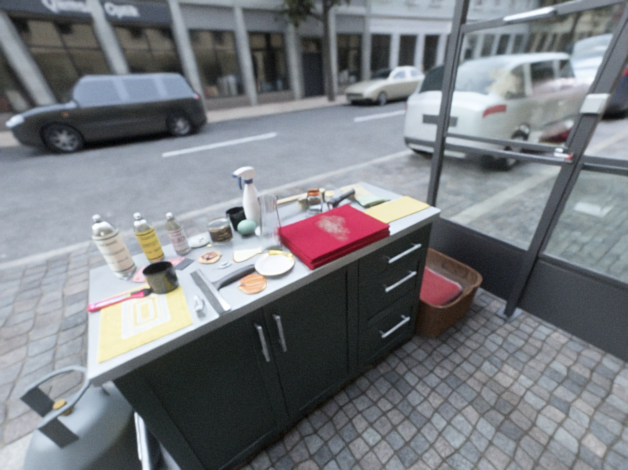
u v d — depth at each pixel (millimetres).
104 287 894
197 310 742
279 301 903
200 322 744
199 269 930
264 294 829
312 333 1087
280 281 875
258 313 869
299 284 897
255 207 1140
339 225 1070
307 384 1215
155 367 731
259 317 879
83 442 929
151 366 723
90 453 934
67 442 907
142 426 971
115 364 646
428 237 1309
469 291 1645
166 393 793
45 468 898
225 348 856
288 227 1082
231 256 1011
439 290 1807
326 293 1038
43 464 898
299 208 1322
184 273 937
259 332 849
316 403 1317
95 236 852
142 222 928
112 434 980
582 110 1190
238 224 1158
